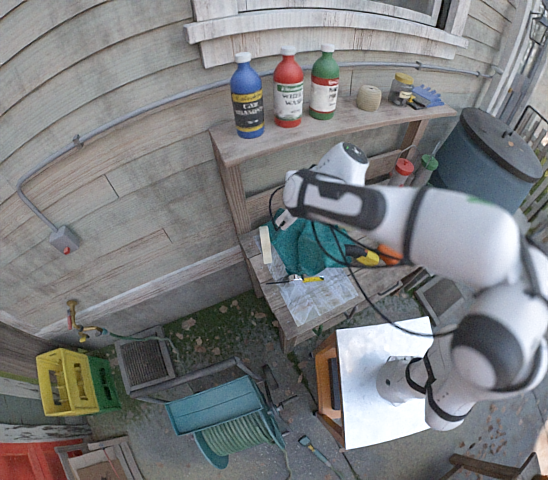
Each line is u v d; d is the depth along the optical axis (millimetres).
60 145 458
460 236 214
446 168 1014
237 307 1704
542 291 159
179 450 1163
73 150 492
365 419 645
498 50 732
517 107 1416
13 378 1210
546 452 679
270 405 1010
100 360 1345
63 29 246
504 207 834
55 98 360
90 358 1239
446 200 243
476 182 865
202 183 841
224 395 840
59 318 1011
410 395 521
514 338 151
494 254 183
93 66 364
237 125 565
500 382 151
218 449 827
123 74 422
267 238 915
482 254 192
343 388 707
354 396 690
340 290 883
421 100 695
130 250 929
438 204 248
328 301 863
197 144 707
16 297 714
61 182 539
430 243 251
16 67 228
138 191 736
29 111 333
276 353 1537
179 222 951
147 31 370
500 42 672
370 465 1090
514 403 1105
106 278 983
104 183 638
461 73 830
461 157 899
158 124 589
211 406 815
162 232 946
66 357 1008
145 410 1295
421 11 801
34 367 885
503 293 188
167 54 439
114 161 598
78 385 1063
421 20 593
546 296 155
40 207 542
